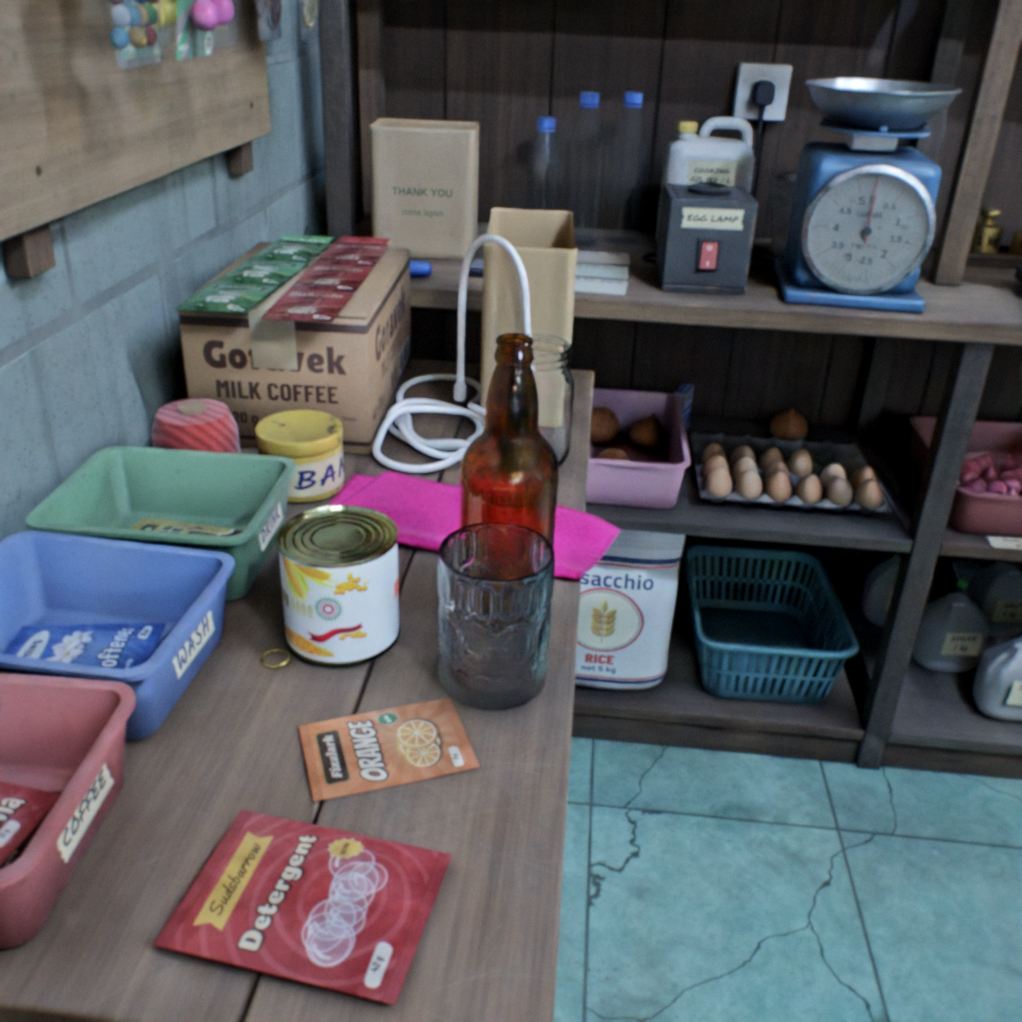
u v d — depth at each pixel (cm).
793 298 137.0
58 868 50.9
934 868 151.3
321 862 53.7
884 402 187.2
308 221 158.8
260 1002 47.4
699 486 159.1
